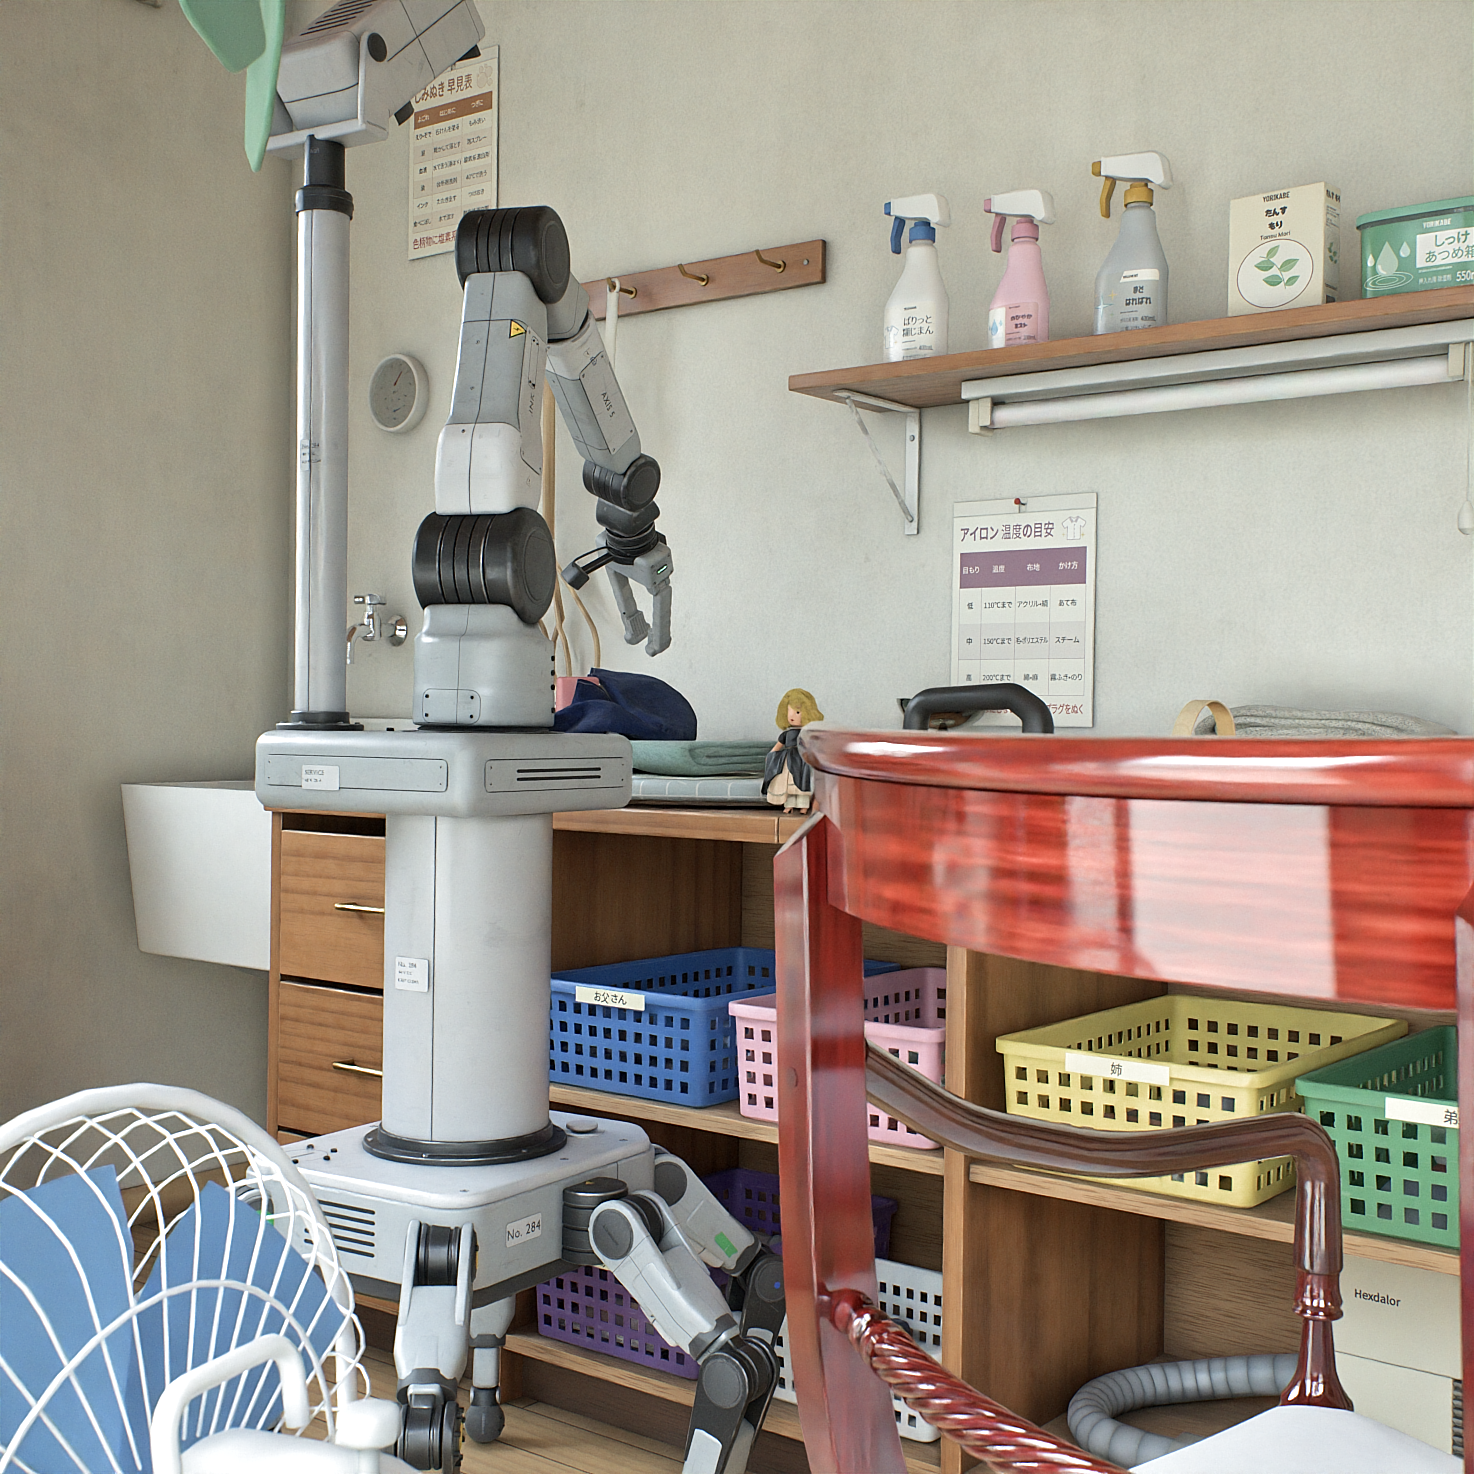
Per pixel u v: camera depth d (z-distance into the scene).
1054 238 2.373
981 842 0.680
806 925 0.832
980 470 2.440
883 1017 2.341
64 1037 2.990
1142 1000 2.207
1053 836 0.646
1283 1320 2.174
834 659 2.585
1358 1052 1.937
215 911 2.827
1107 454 2.326
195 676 3.172
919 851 0.720
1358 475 2.132
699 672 2.736
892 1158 1.952
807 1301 0.843
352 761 1.808
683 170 2.754
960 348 2.459
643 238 2.803
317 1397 2.322
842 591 2.577
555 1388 2.295
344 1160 1.821
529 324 1.920
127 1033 3.080
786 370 2.637
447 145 3.061
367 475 3.192
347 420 1.926
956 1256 1.892
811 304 2.609
